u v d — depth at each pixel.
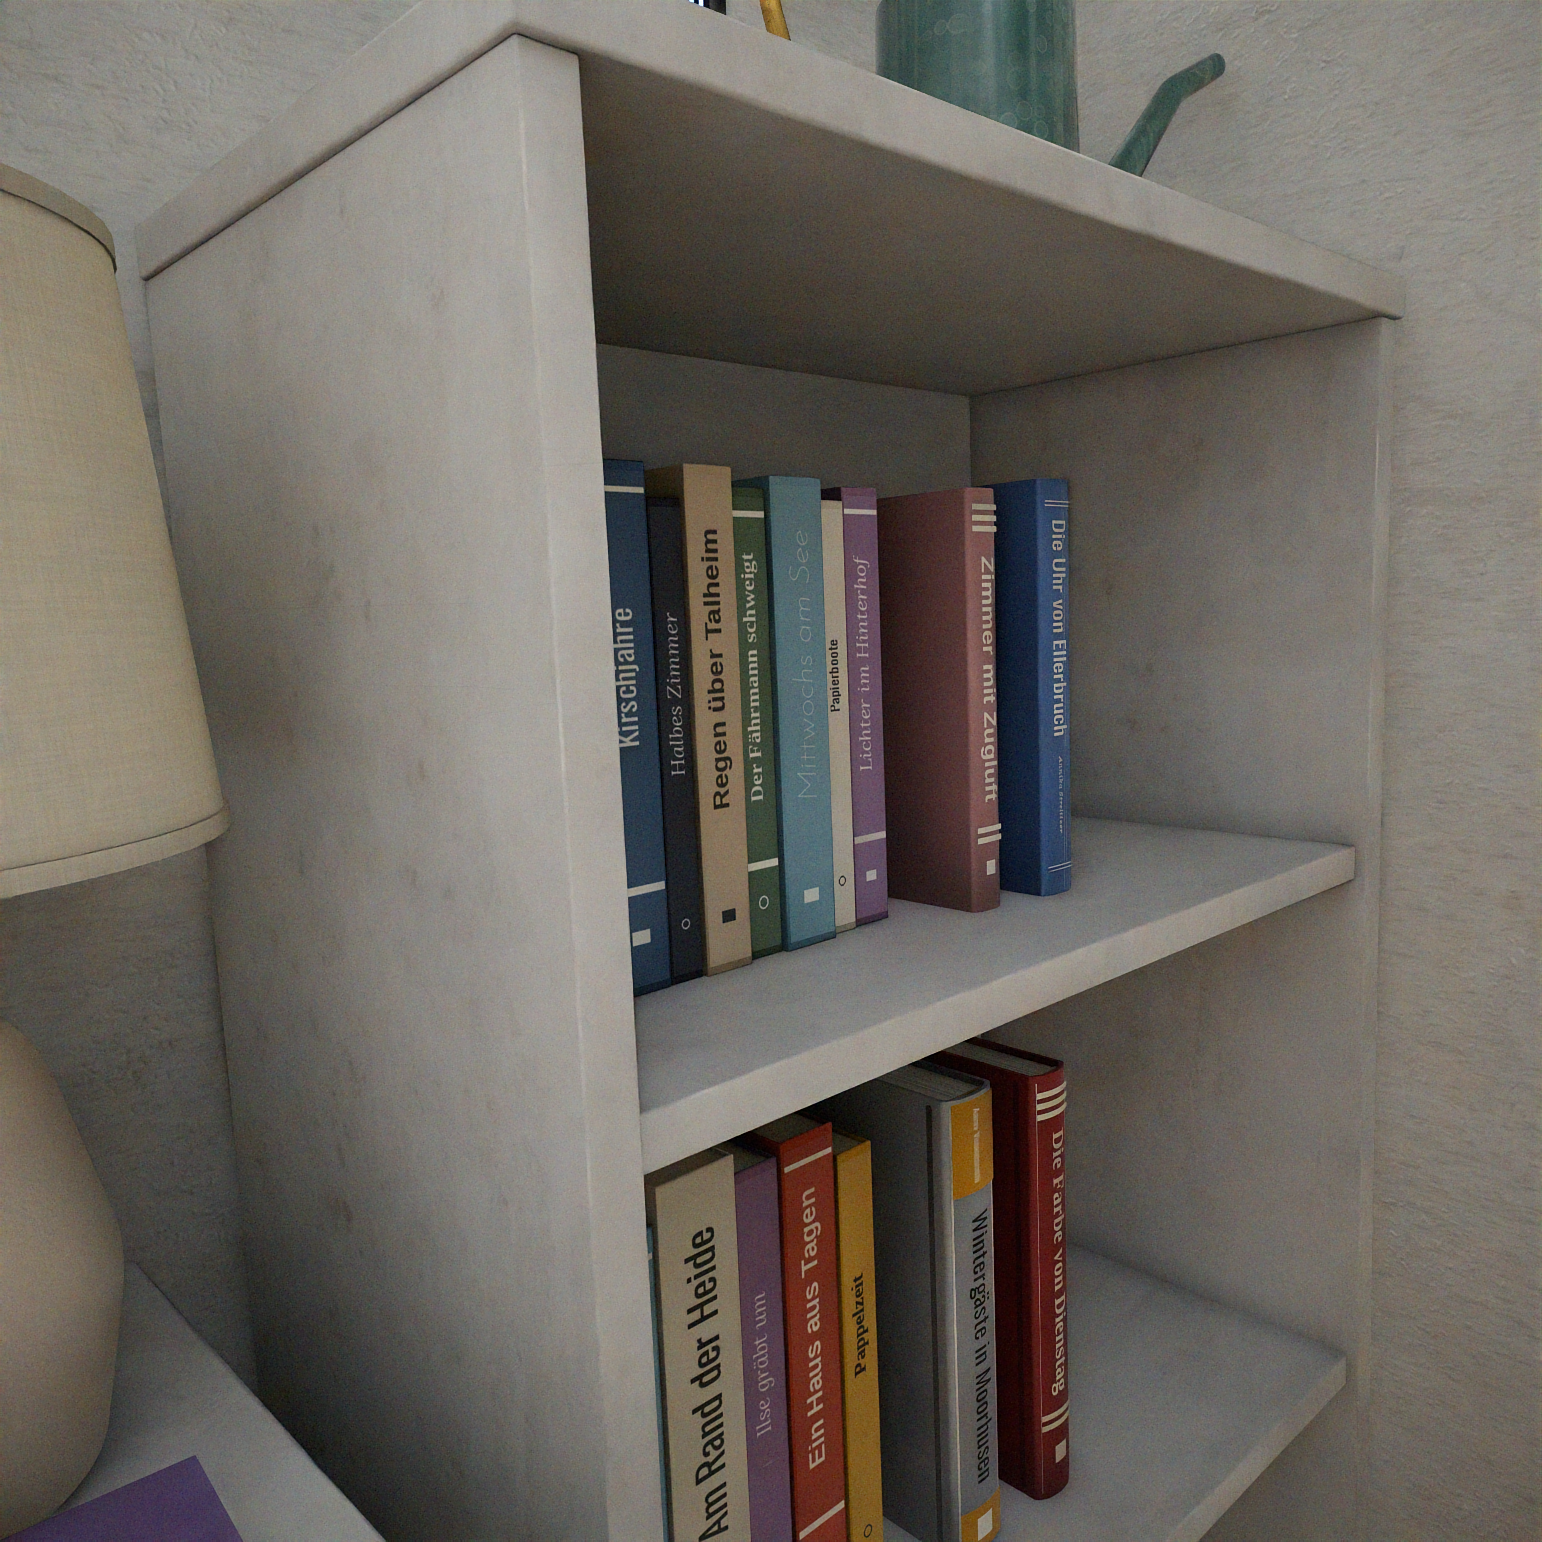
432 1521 0.423
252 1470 0.372
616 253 0.464
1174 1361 0.703
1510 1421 0.685
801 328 0.598
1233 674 0.704
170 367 0.471
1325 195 0.677
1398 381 0.661
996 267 0.504
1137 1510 0.590
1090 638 0.768
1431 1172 0.698
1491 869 0.657
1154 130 0.664
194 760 0.346
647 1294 0.342
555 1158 0.336
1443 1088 0.688
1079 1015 0.808
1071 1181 0.829
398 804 0.379
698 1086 0.362
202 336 0.445
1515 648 0.636
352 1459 0.470
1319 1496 0.728
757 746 0.484
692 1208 0.466
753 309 0.557
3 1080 0.345
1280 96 0.688
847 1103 0.576
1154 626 0.736
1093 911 0.547
